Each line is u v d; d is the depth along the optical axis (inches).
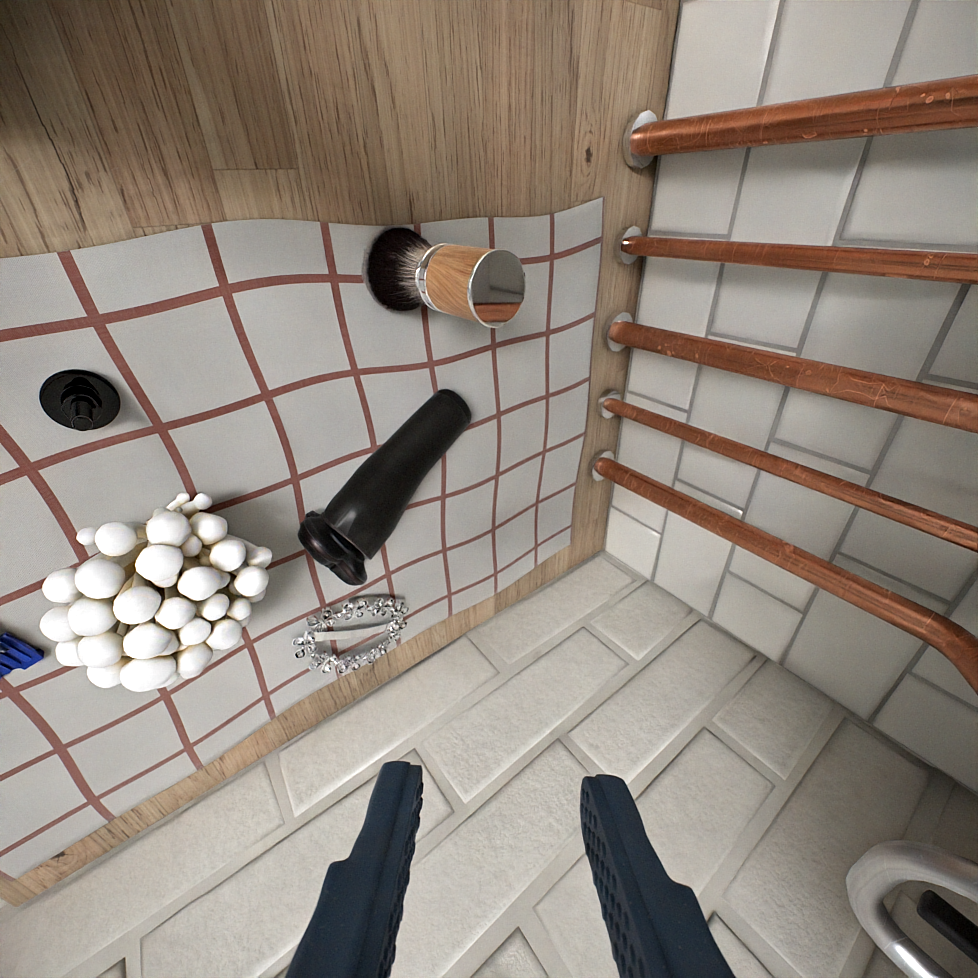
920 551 13.52
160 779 13.96
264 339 10.71
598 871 4.29
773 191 13.40
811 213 12.88
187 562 9.67
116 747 12.70
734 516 17.94
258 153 9.28
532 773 15.75
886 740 16.34
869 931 7.50
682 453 18.87
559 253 14.80
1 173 7.44
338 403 12.44
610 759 16.00
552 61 12.12
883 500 12.68
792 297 13.93
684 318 16.82
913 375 12.34
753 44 12.62
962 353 11.46
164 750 13.64
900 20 10.45
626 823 4.28
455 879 13.39
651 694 17.98
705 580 20.10
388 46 9.84
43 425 9.00
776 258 12.67
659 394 18.74
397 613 16.70
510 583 20.85
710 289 15.75
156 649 8.81
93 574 8.18
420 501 15.64
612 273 16.68
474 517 17.60
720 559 19.12
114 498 10.23
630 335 17.05
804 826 14.18
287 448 12.11
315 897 13.11
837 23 11.24
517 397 16.35
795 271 13.64
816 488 13.87
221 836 14.51
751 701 17.64
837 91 11.65
